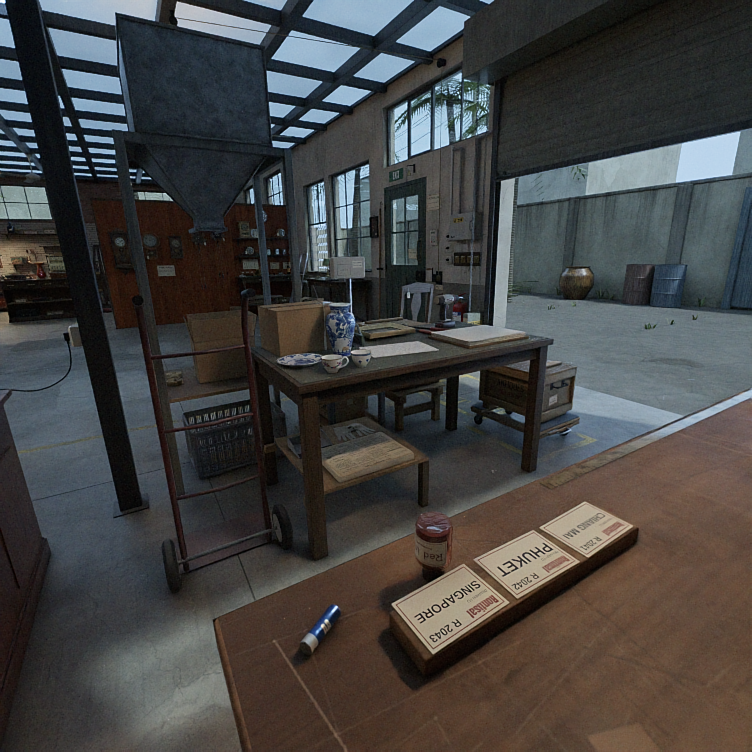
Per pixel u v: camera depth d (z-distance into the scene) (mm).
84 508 2169
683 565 485
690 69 2575
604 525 523
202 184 2106
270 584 1638
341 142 6638
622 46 2907
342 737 321
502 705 341
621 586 457
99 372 1931
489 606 408
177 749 1096
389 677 365
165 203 7657
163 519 2062
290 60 4682
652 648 386
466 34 3627
